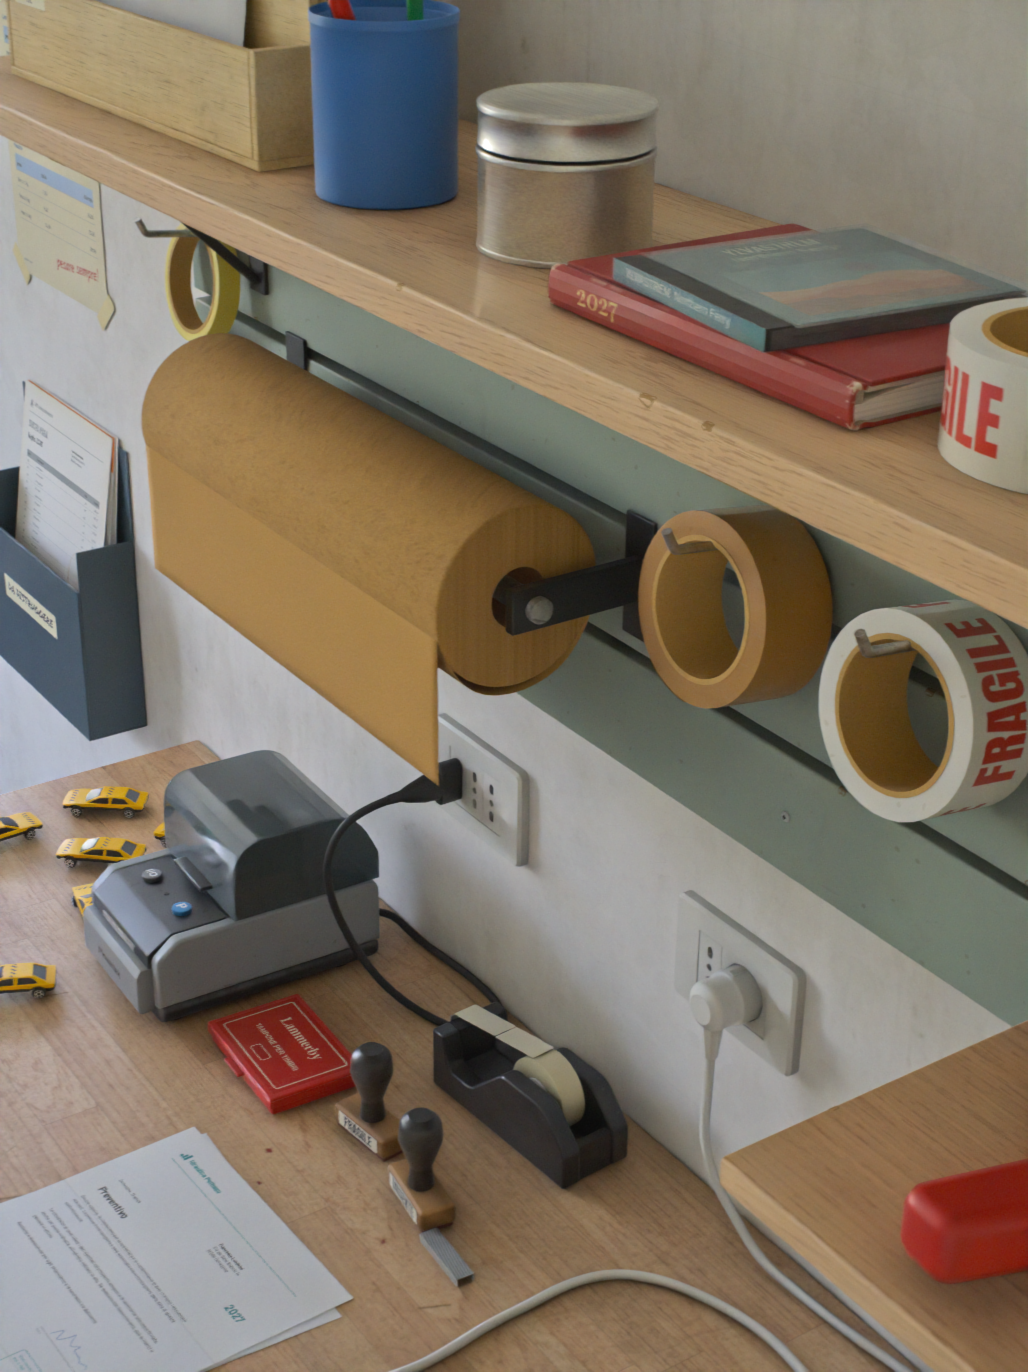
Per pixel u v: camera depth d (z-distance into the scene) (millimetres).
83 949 1701
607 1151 1459
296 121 1247
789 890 1297
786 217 1151
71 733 2333
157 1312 1334
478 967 1663
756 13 1132
